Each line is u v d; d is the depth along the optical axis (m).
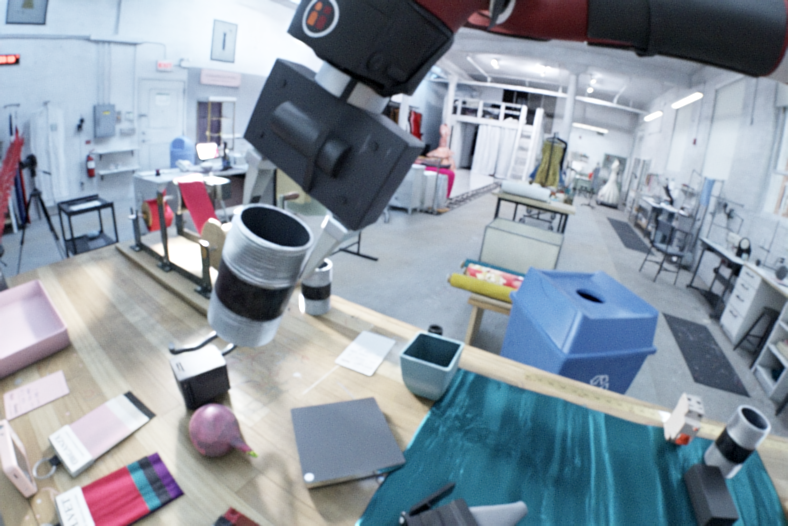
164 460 0.352
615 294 1.312
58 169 3.512
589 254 4.777
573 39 0.258
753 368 2.017
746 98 3.377
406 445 0.459
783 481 0.314
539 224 6.213
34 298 0.578
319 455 0.403
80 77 3.452
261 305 0.267
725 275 3.656
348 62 0.158
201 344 0.447
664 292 3.653
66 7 2.782
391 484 0.392
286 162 0.239
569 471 0.418
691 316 3.049
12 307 0.519
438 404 0.544
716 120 4.572
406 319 2.538
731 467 0.350
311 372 0.584
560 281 1.401
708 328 2.799
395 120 11.839
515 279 2.048
